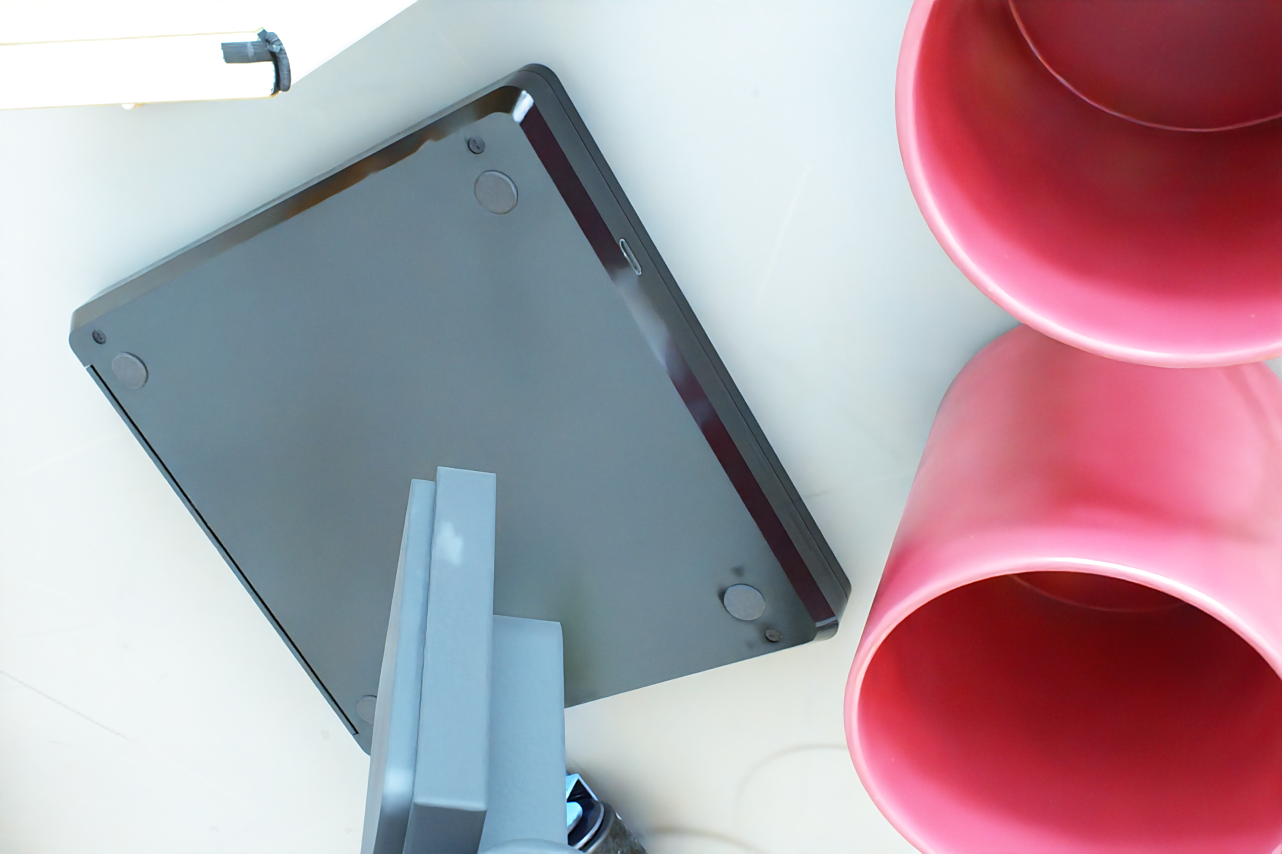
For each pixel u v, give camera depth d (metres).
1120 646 0.367
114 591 0.491
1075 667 0.362
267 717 0.498
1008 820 0.321
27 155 0.417
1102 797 0.327
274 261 0.383
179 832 0.542
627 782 0.462
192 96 0.222
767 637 0.393
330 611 0.436
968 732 0.336
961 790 0.323
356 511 0.415
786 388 0.380
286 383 0.401
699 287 0.373
